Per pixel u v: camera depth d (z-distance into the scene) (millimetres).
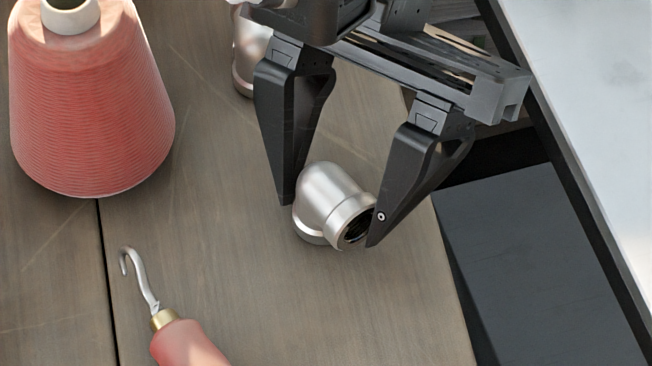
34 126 812
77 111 794
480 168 1656
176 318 797
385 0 747
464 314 1493
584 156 836
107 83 787
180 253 843
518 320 1439
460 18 1763
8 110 895
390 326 819
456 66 748
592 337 1430
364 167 876
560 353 1420
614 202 819
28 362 806
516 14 890
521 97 775
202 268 838
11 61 796
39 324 818
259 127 890
